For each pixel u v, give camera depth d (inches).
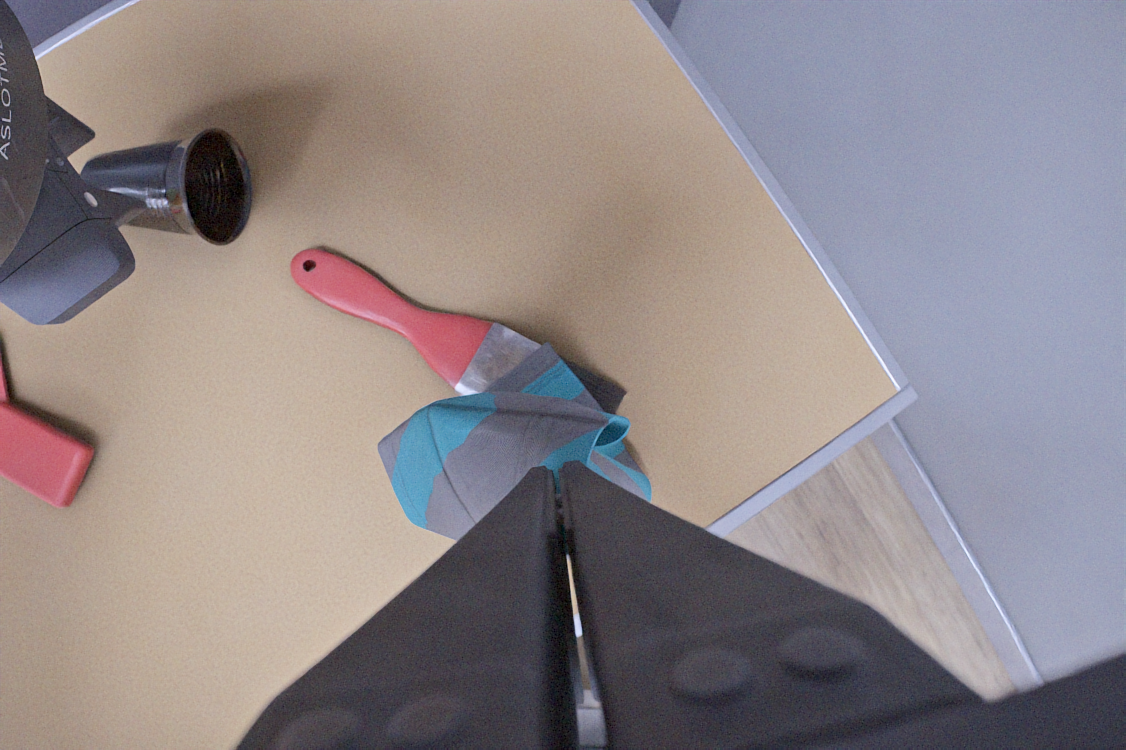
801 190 41.55
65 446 12.93
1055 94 22.92
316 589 13.77
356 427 14.46
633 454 15.09
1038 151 25.06
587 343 15.42
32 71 5.07
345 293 14.33
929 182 31.63
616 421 5.65
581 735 37.66
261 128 15.38
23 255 6.80
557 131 16.27
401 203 15.47
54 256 7.04
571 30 16.83
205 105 15.32
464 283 15.32
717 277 16.10
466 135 15.96
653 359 15.54
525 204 15.83
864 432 15.85
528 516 3.16
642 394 15.36
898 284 38.02
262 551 13.77
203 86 15.39
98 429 13.75
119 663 12.95
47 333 13.94
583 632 3.02
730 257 16.23
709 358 15.71
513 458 5.55
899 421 45.44
